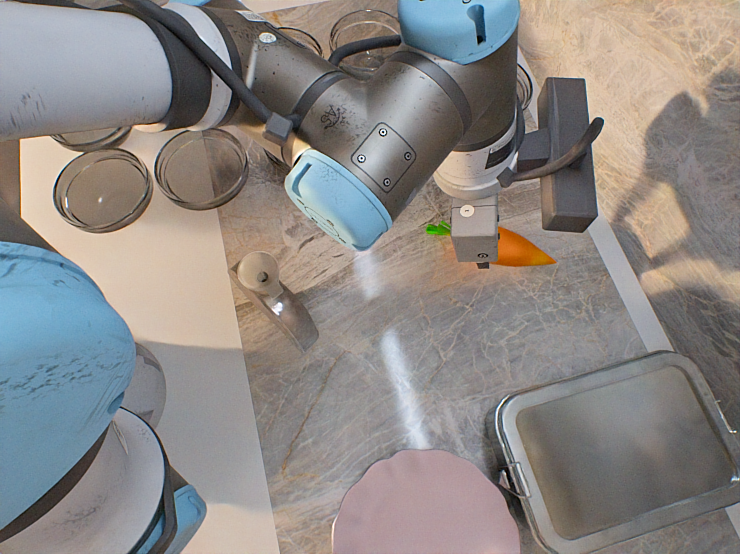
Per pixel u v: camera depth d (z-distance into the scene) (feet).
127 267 1.621
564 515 1.157
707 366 1.432
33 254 0.266
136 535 0.728
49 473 0.331
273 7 2.075
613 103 1.548
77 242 1.651
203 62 0.705
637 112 1.455
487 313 1.579
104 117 0.628
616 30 1.457
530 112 1.886
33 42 0.521
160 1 2.037
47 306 0.243
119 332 0.299
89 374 0.292
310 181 0.727
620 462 1.204
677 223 1.409
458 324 1.564
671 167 1.379
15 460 0.285
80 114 0.593
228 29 0.750
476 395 1.482
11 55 0.502
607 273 1.640
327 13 2.059
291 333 1.224
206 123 0.795
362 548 1.297
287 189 0.787
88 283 0.306
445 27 0.709
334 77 0.780
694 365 1.287
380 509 1.337
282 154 0.830
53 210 1.694
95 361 0.288
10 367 0.229
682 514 1.153
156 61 0.652
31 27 0.525
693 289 1.411
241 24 0.784
